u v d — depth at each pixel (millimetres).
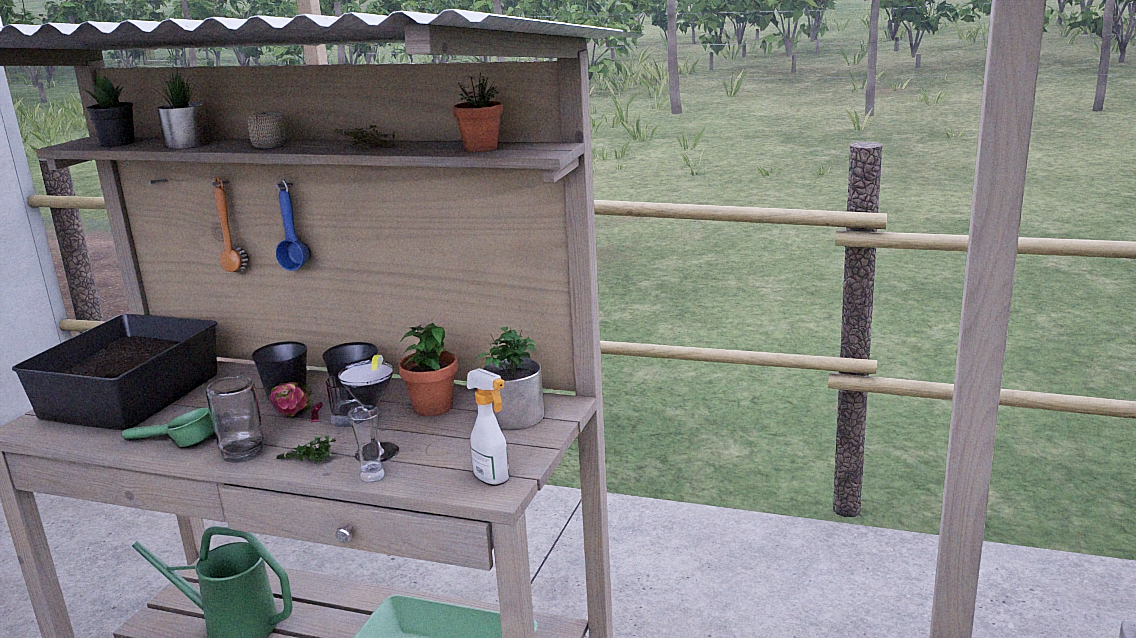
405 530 1876
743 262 5880
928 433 3781
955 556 2044
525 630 1897
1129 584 2866
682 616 2835
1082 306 4933
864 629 2742
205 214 2422
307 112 2227
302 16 1385
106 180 2464
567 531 3277
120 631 2552
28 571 2324
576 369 2226
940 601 2092
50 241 7179
